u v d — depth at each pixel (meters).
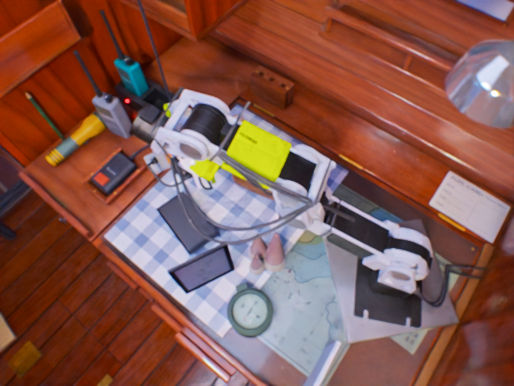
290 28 0.873
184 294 0.737
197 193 0.845
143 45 0.995
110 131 0.940
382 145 0.900
